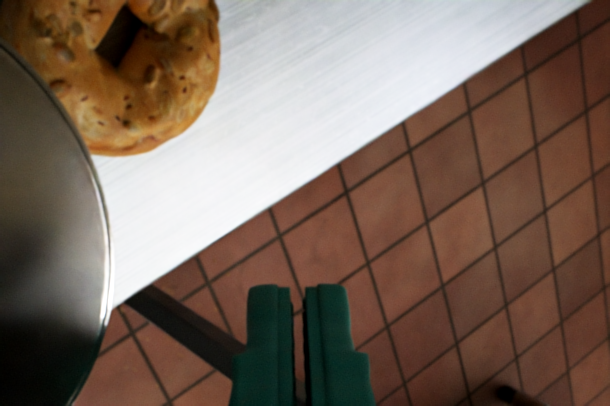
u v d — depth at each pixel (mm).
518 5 498
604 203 2078
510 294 2009
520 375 2153
